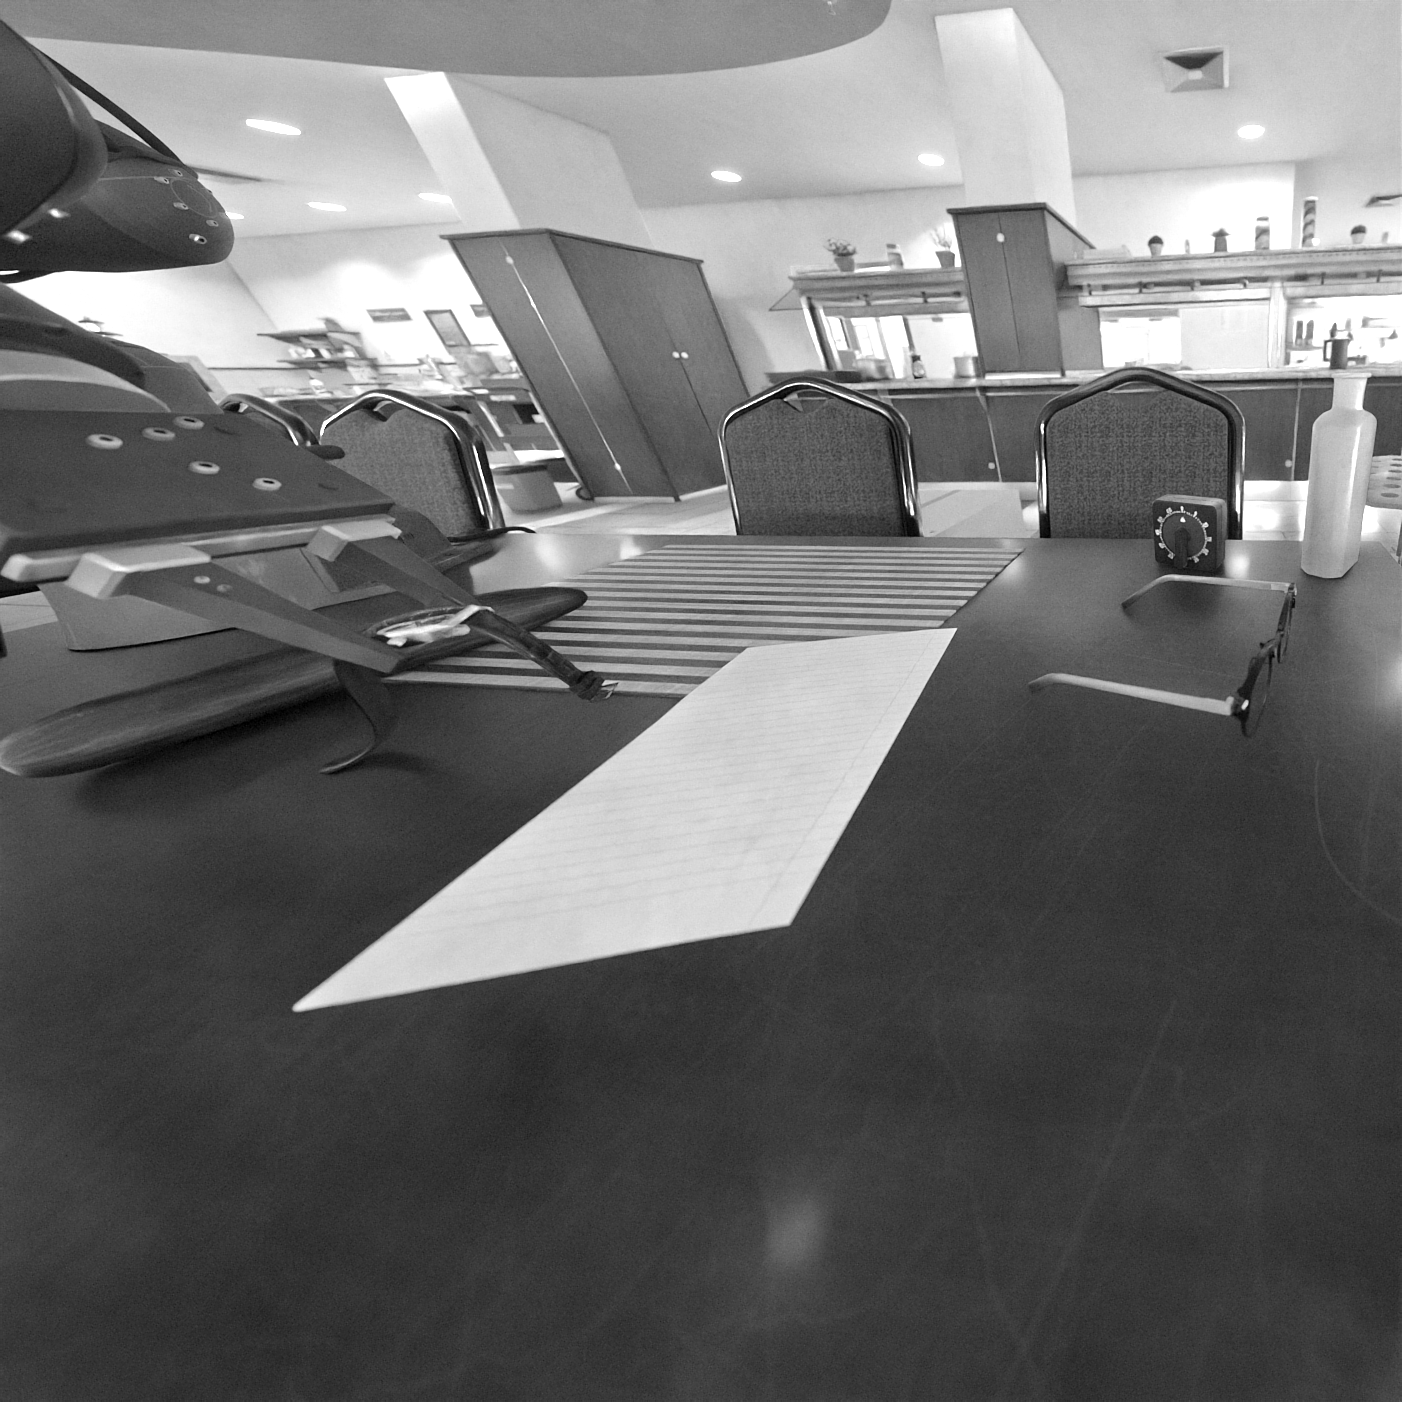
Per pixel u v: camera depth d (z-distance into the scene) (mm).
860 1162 116
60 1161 120
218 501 215
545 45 2339
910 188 4778
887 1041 137
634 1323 97
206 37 2223
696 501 3804
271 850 200
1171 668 304
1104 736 249
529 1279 102
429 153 3003
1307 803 208
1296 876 179
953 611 382
